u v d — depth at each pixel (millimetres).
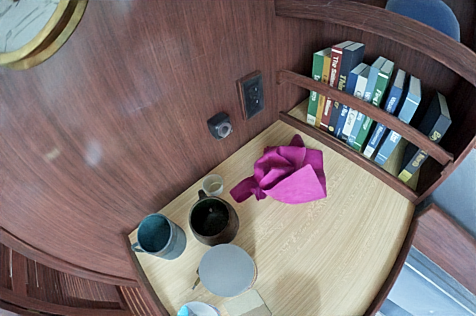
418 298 262
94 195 272
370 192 387
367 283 243
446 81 262
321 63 413
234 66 376
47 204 184
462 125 185
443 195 277
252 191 403
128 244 350
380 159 428
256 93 443
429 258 262
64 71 145
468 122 159
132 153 306
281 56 463
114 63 203
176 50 267
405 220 309
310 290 266
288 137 558
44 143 157
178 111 340
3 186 89
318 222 365
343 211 370
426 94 348
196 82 333
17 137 108
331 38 521
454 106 243
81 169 232
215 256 258
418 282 255
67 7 77
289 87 573
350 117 442
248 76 405
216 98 392
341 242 322
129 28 188
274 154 417
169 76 286
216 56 331
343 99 373
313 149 502
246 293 278
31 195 149
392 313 377
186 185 467
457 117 217
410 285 289
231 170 499
